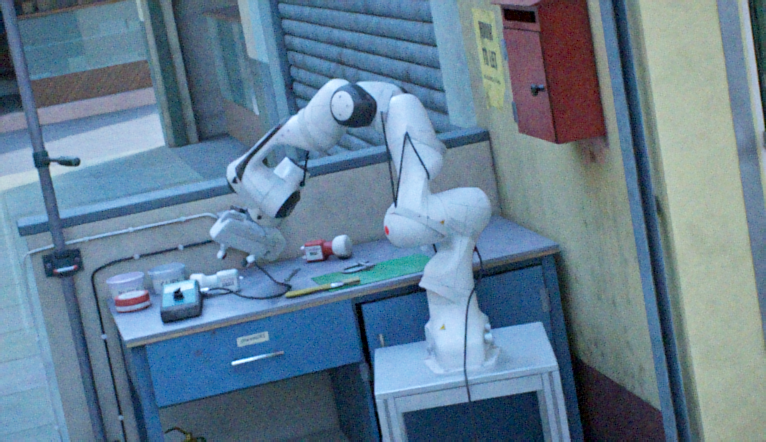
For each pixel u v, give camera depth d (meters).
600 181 4.182
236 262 4.911
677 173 3.778
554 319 4.588
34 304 8.930
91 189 12.567
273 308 4.393
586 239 4.376
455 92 5.283
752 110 3.796
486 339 4.099
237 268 4.914
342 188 4.949
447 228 4.077
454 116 5.353
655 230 3.804
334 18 7.202
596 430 4.632
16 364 7.725
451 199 4.089
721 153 3.794
